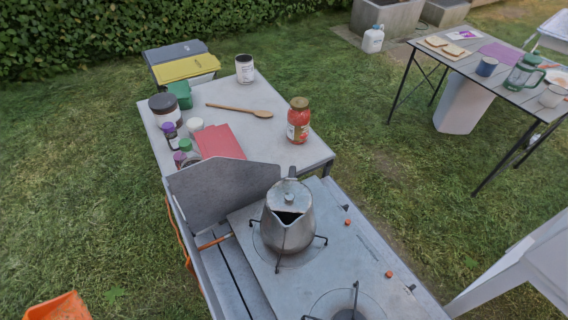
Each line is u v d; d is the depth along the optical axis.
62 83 2.507
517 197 1.844
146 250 1.546
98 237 1.588
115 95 2.464
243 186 0.811
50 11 2.180
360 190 1.854
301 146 0.992
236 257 0.824
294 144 0.998
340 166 1.980
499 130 2.272
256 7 3.020
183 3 2.612
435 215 1.729
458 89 1.947
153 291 1.406
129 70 2.683
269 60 2.927
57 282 1.419
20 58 2.292
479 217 1.736
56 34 2.325
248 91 1.202
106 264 1.488
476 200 1.797
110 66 2.716
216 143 0.907
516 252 1.352
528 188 1.897
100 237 1.583
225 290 0.761
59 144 2.064
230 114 1.098
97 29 2.428
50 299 1.365
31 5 2.094
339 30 3.442
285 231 0.635
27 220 1.646
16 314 1.313
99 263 1.473
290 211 0.628
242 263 0.813
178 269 1.478
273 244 0.695
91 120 2.249
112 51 2.615
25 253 1.513
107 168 1.919
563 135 2.251
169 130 0.895
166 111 0.960
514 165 2.002
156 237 1.595
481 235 1.654
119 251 1.528
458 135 2.220
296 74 2.761
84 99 2.430
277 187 0.666
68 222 1.645
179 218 0.591
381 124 2.291
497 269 1.294
